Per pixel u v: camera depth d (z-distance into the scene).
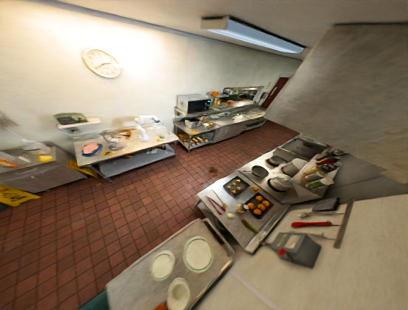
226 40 1.727
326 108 0.689
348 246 0.563
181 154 3.010
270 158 1.922
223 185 1.516
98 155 1.682
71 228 1.616
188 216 1.910
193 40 1.650
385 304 0.350
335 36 0.553
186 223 1.830
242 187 1.539
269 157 1.927
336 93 0.633
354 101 0.601
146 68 1.609
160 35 1.425
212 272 0.957
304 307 0.460
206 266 0.914
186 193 2.211
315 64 0.640
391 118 0.546
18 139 1.468
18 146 1.522
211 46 1.842
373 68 0.520
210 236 1.144
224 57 2.109
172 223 1.807
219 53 2.001
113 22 1.166
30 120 1.393
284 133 4.649
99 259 1.423
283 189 1.474
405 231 0.478
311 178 1.142
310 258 0.602
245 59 2.395
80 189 2.031
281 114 0.881
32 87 1.210
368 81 0.544
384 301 0.356
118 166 2.222
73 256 1.416
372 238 0.530
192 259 0.941
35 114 1.376
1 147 1.441
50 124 1.523
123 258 1.454
